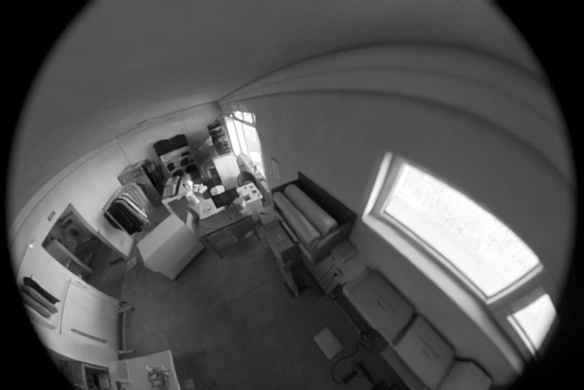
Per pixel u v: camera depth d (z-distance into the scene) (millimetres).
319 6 150
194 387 856
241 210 2532
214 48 299
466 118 235
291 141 1231
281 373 1278
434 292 496
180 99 1269
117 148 3083
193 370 1038
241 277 2423
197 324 1738
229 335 1665
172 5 72
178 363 1058
